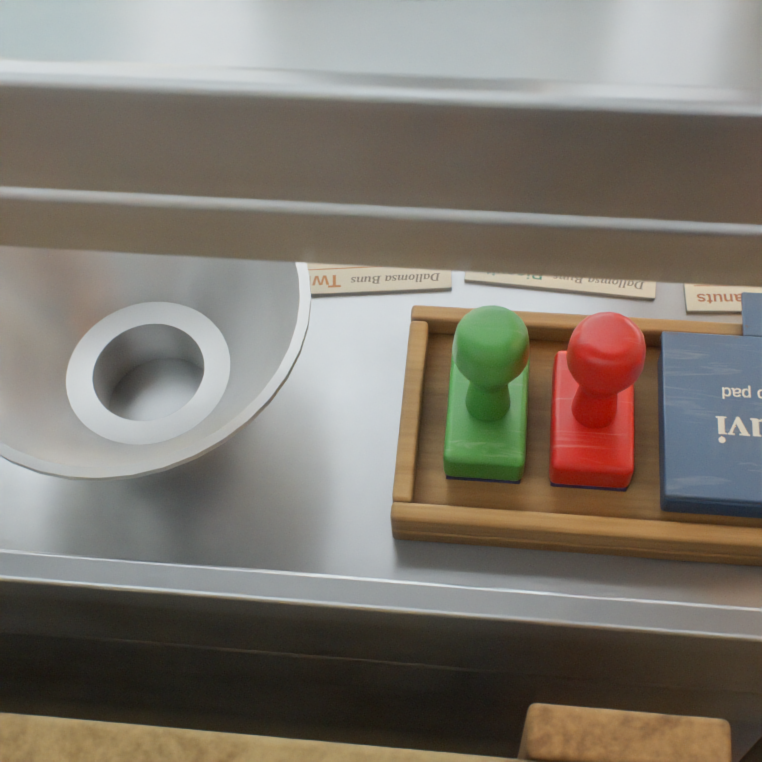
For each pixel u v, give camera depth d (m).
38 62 0.202
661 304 0.540
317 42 0.243
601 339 0.434
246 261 0.492
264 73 0.199
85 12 0.250
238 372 0.490
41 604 0.444
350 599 0.415
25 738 0.307
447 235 0.226
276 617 0.430
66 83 0.201
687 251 0.223
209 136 0.208
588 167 0.206
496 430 0.479
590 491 0.486
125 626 0.457
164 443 0.476
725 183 0.206
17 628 0.474
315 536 0.492
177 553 0.491
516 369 0.442
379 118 0.200
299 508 0.499
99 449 0.466
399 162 0.209
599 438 0.475
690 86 0.193
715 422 0.475
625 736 0.300
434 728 0.625
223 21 0.247
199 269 0.507
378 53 0.241
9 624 0.470
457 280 0.551
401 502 0.475
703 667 0.431
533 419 0.503
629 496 0.484
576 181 0.209
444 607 0.412
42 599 0.439
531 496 0.486
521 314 0.514
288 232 0.230
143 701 0.636
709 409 0.478
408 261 0.234
